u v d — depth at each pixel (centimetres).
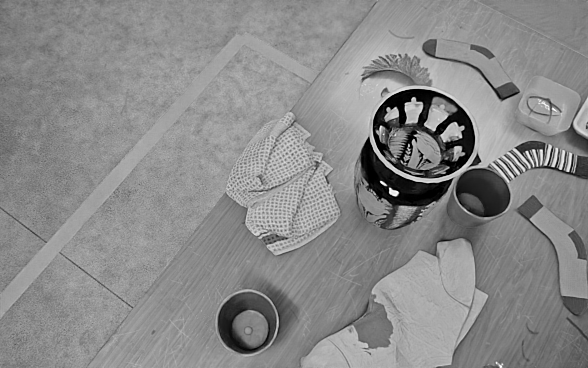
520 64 123.3
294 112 117.5
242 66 213.4
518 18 128.5
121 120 202.9
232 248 105.0
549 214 107.7
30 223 186.2
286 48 217.1
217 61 214.0
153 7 224.6
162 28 220.3
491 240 106.3
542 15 128.9
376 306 95.4
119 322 173.2
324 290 102.0
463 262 101.5
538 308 101.1
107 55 214.7
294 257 104.5
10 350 169.4
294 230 102.2
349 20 223.2
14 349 169.5
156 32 219.5
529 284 102.9
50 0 225.4
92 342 170.7
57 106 205.0
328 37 219.6
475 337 98.9
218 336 89.1
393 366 91.3
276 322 90.1
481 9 129.5
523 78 121.7
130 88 208.6
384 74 121.7
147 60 214.0
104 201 189.7
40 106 204.9
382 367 90.7
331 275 103.1
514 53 124.5
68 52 215.0
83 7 224.2
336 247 105.4
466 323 96.6
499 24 127.8
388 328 92.3
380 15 128.4
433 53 123.3
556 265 104.5
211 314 99.9
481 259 104.8
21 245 183.1
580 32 127.0
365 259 104.5
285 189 106.0
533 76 122.0
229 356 97.0
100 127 201.6
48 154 196.9
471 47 123.7
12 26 219.8
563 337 99.0
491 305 101.2
